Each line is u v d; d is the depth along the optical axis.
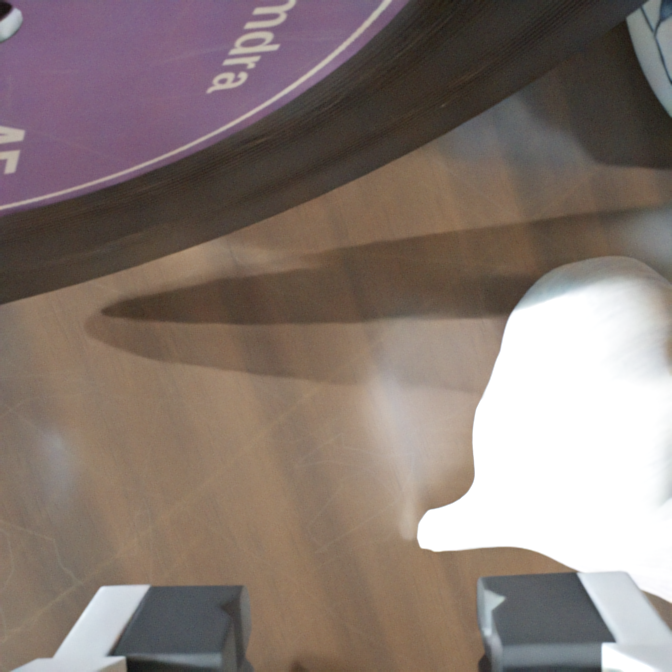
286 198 0.149
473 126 0.185
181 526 0.167
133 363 0.164
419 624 0.182
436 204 0.183
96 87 0.089
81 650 0.076
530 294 0.164
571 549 0.151
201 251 0.168
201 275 0.168
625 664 0.071
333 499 0.176
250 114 0.109
